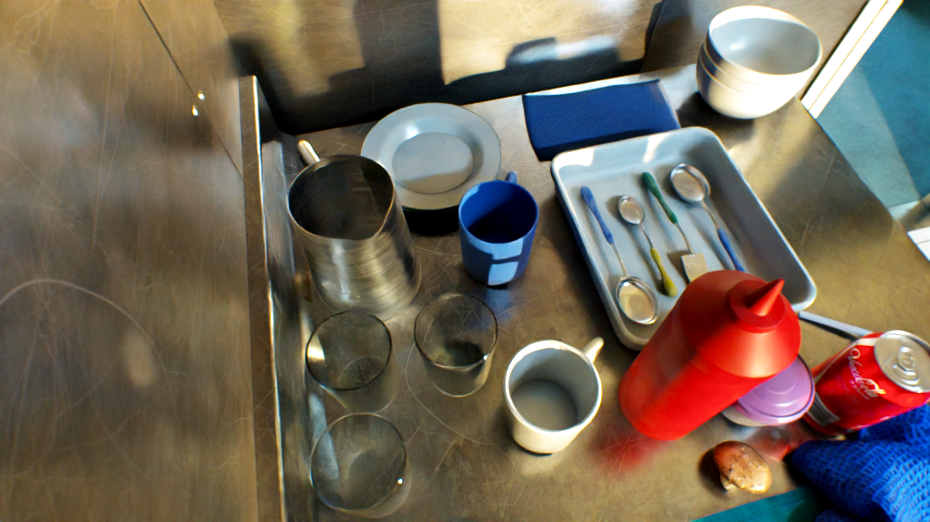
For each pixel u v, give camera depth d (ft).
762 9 2.227
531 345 1.468
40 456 0.603
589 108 2.348
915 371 1.339
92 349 0.742
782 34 2.250
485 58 2.318
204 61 1.578
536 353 1.518
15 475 0.562
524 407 1.654
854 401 1.427
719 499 1.541
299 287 1.851
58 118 0.782
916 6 7.503
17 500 0.557
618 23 2.342
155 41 1.224
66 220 0.748
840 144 6.152
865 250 1.981
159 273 0.994
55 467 0.622
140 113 1.060
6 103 0.677
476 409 1.670
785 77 2.011
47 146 0.742
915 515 1.427
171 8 1.387
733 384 1.148
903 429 1.557
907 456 1.493
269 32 1.970
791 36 2.226
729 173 2.014
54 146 0.758
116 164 0.922
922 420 1.581
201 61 1.548
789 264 1.806
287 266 1.796
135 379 0.834
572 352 1.472
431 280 1.906
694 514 1.521
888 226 2.037
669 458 1.598
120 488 0.735
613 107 2.350
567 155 2.024
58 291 0.698
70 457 0.651
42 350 0.644
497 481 1.563
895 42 7.097
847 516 1.483
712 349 1.117
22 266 0.642
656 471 1.579
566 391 1.681
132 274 0.896
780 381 1.473
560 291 1.886
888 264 1.950
